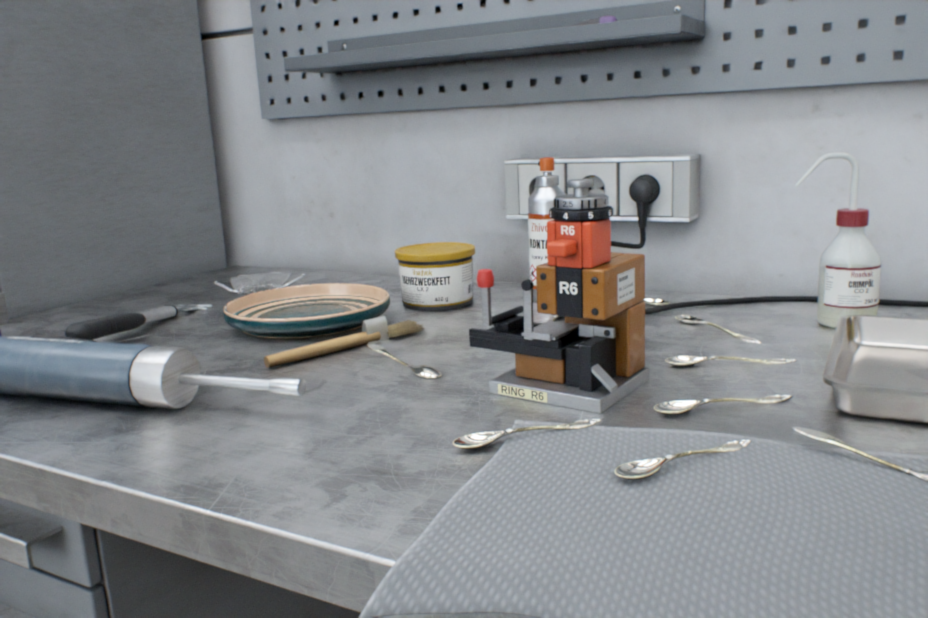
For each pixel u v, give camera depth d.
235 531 0.515
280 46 1.356
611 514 0.494
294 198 1.435
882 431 0.599
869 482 0.518
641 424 0.636
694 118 1.064
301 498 0.538
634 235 1.139
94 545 0.702
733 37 1.003
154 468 0.599
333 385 0.771
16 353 0.758
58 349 0.747
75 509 0.602
